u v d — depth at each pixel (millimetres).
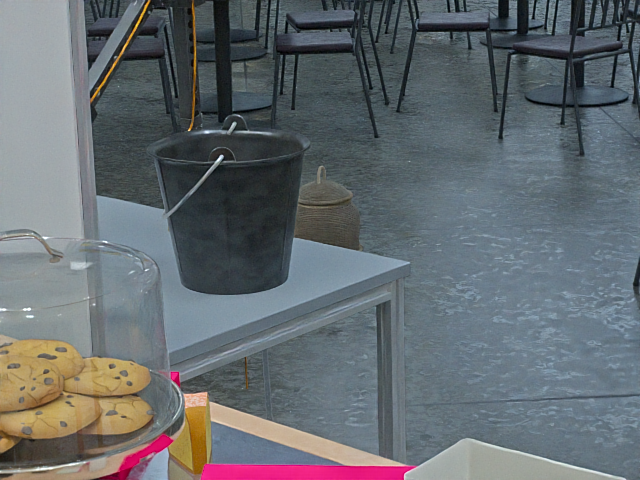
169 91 7921
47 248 1697
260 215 3038
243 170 2989
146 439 1652
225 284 3081
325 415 4566
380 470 1893
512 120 8327
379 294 3237
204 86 9470
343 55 10381
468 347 5072
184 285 3142
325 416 4559
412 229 6395
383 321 3288
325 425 4496
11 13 2591
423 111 8606
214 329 2900
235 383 4825
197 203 3025
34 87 2594
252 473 1889
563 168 7302
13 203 2698
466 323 5292
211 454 2047
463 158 7541
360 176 7257
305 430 4465
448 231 6354
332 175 7289
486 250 6089
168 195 3070
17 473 1585
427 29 8546
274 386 4793
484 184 7058
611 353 4985
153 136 8184
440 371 4876
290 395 4720
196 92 3422
